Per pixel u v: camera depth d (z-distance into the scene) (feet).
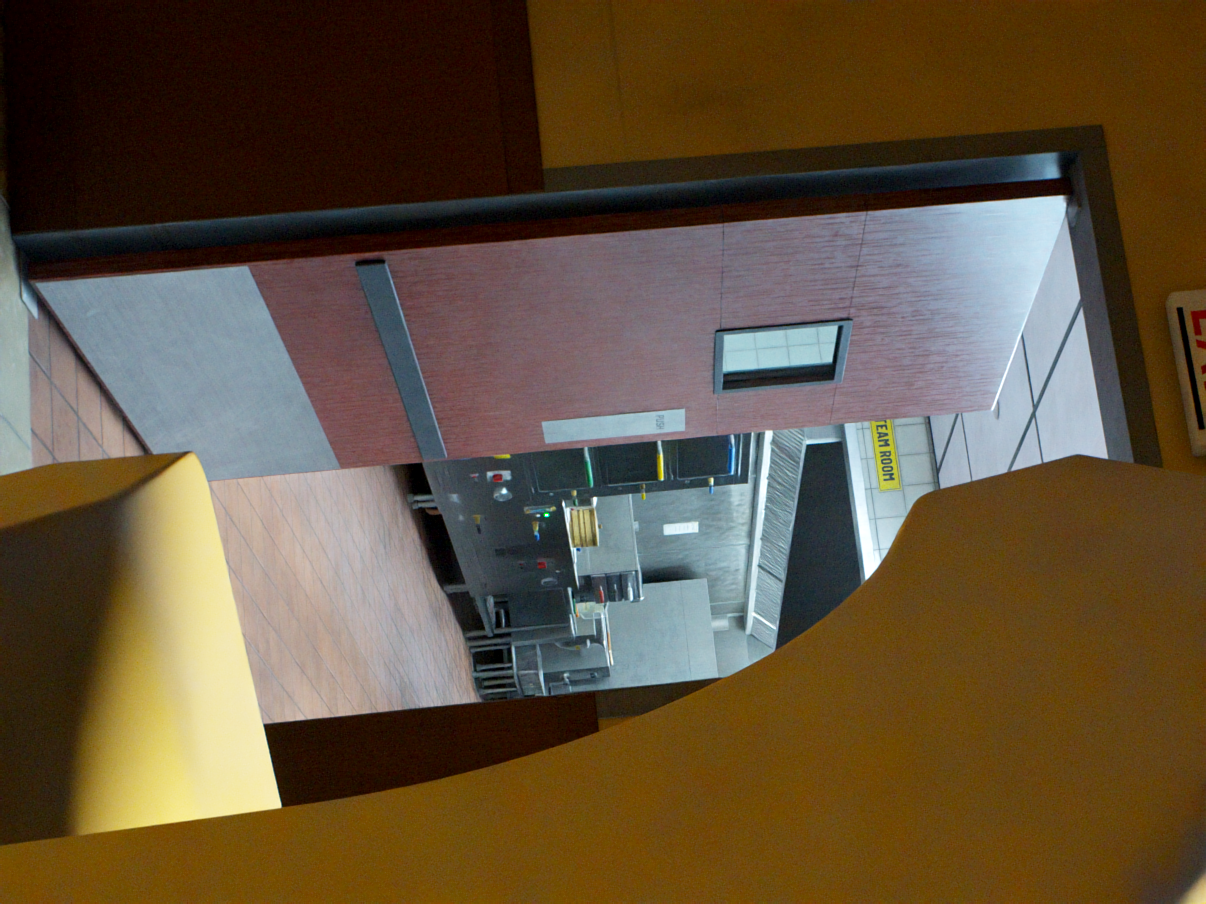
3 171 11.014
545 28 11.561
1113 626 0.282
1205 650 0.273
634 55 11.547
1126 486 0.390
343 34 11.459
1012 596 0.294
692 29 11.611
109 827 0.398
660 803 0.233
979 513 0.351
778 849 0.222
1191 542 0.340
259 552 17.644
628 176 11.329
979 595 0.294
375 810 0.235
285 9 11.480
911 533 0.330
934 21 11.710
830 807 0.230
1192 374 11.054
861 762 0.239
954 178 11.669
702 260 11.868
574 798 0.235
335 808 0.236
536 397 13.506
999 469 23.327
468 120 11.362
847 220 11.601
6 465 10.503
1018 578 0.304
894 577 0.302
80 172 11.151
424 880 0.220
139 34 11.389
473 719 10.474
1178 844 0.220
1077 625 0.282
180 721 0.423
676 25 11.612
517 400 13.516
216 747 0.455
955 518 0.345
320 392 13.018
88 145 11.195
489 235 11.356
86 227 11.068
